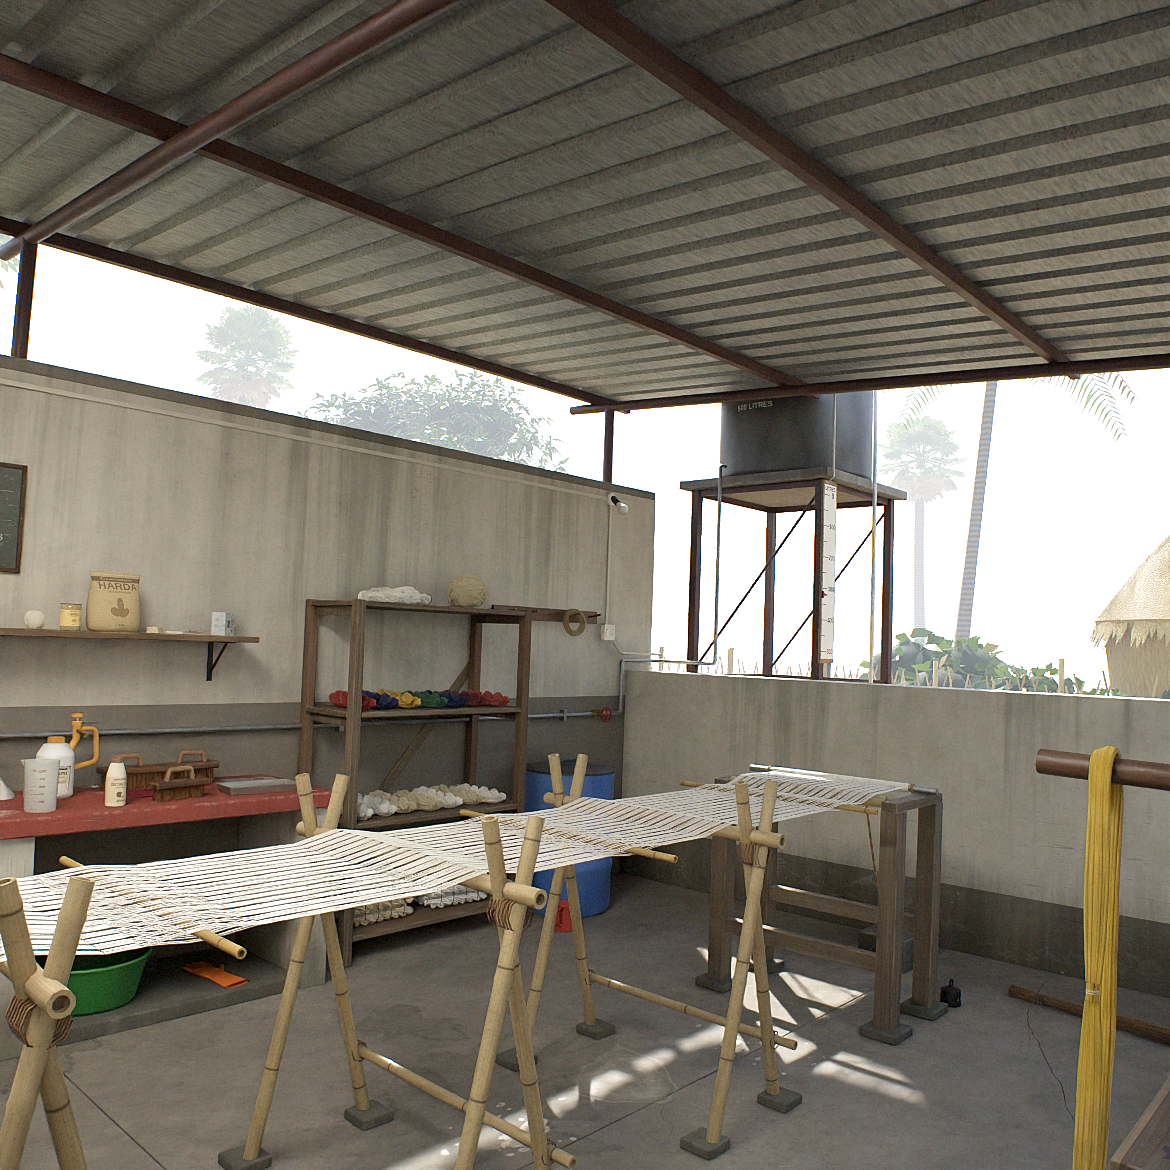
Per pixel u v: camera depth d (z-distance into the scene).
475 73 2.413
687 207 3.077
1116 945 1.332
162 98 2.595
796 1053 3.246
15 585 3.425
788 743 5.100
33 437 3.474
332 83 2.503
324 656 4.363
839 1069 3.124
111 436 3.682
